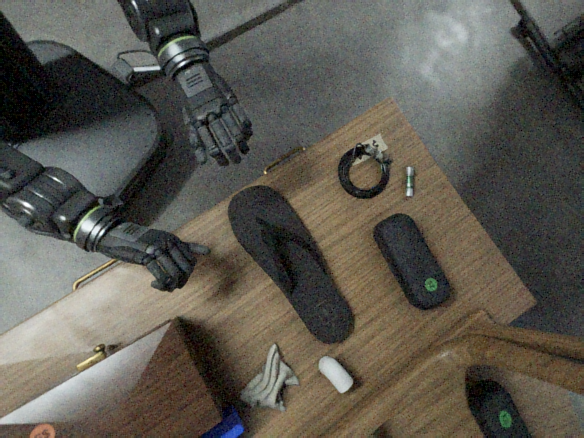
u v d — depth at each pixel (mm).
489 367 627
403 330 804
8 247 1497
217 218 775
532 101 1921
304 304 759
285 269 765
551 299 1804
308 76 1766
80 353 710
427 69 1861
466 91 1877
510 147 1874
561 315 1801
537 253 1824
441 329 816
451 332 801
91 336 716
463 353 688
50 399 595
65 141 1333
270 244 723
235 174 1658
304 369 764
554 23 1991
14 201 602
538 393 540
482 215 1809
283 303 774
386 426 637
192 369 628
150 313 735
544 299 1800
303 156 819
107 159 1345
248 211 772
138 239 613
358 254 810
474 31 1922
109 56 1642
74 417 597
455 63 1886
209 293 755
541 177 1877
